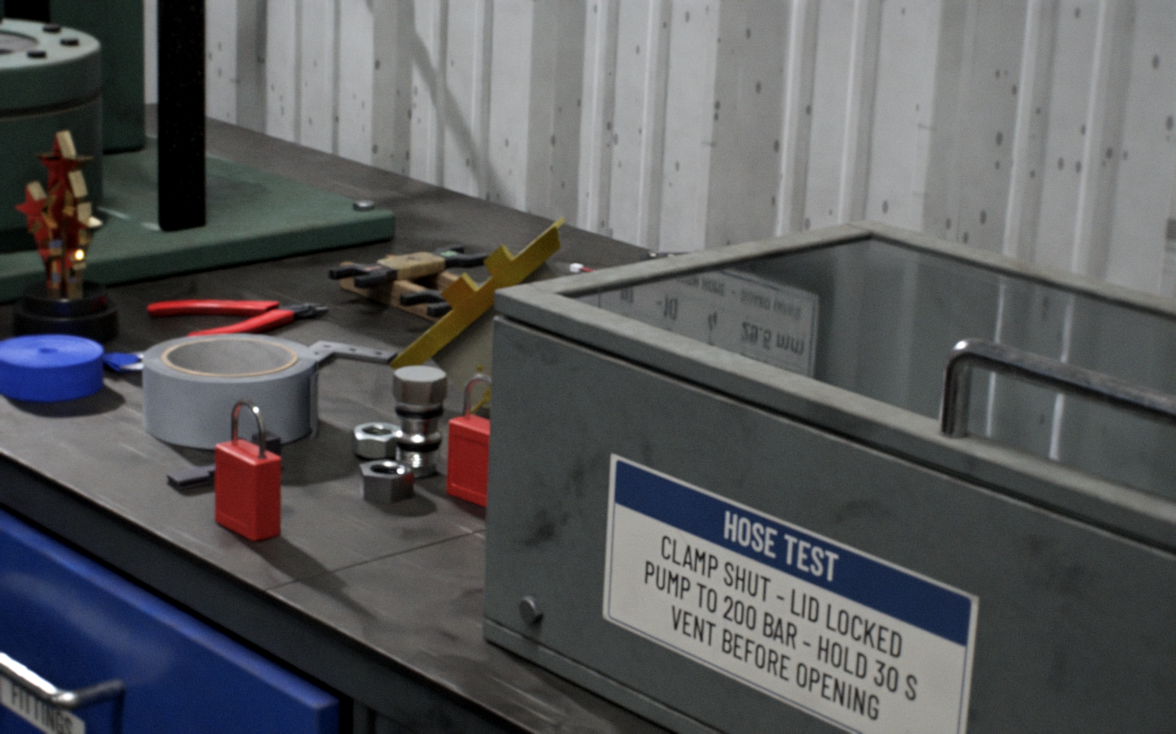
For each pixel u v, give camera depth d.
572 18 2.130
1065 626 0.956
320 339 1.747
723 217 2.023
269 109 2.495
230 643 1.344
